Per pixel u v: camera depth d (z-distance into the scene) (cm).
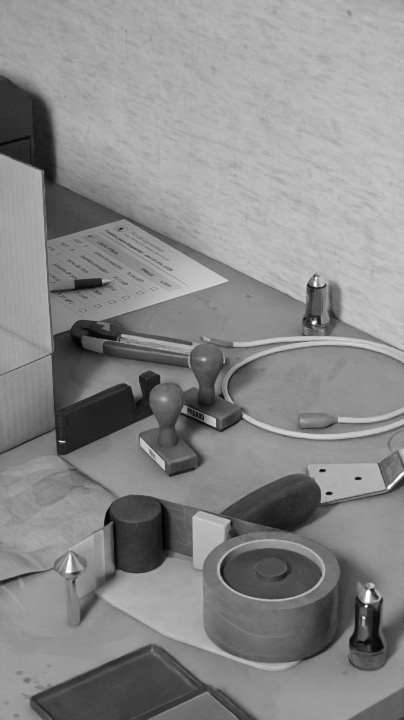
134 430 162.7
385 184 172.1
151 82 196.9
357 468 155.1
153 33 193.8
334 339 177.8
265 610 128.6
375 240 175.8
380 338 179.9
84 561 134.0
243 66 183.5
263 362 174.3
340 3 169.2
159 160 200.3
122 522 139.3
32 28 212.2
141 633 135.2
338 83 172.9
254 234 190.8
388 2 164.1
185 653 132.9
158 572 141.7
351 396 167.9
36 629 135.8
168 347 175.2
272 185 185.8
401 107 167.1
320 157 178.4
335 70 172.7
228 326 181.4
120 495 152.8
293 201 183.9
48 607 138.3
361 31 168.1
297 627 129.7
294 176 182.6
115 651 133.2
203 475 155.5
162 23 192.0
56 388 170.0
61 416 157.0
